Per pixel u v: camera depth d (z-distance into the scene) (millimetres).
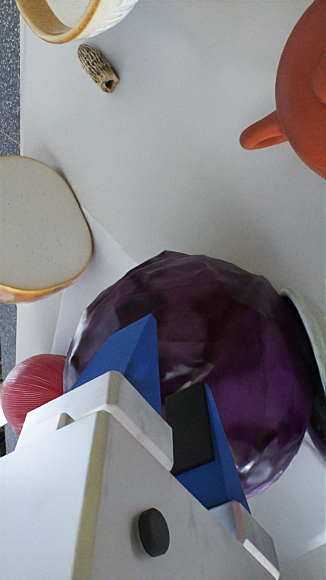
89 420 65
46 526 53
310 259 248
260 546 106
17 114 468
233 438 179
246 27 235
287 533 332
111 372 84
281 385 190
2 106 488
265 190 257
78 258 394
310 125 154
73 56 355
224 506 108
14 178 384
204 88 268
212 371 178
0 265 352
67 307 499
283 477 317
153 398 100
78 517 51
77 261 392
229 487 115
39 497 58
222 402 178
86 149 379
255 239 273
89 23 236
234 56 246
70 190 413
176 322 190
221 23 246
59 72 376
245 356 185
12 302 385
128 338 120
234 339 185
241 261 286
